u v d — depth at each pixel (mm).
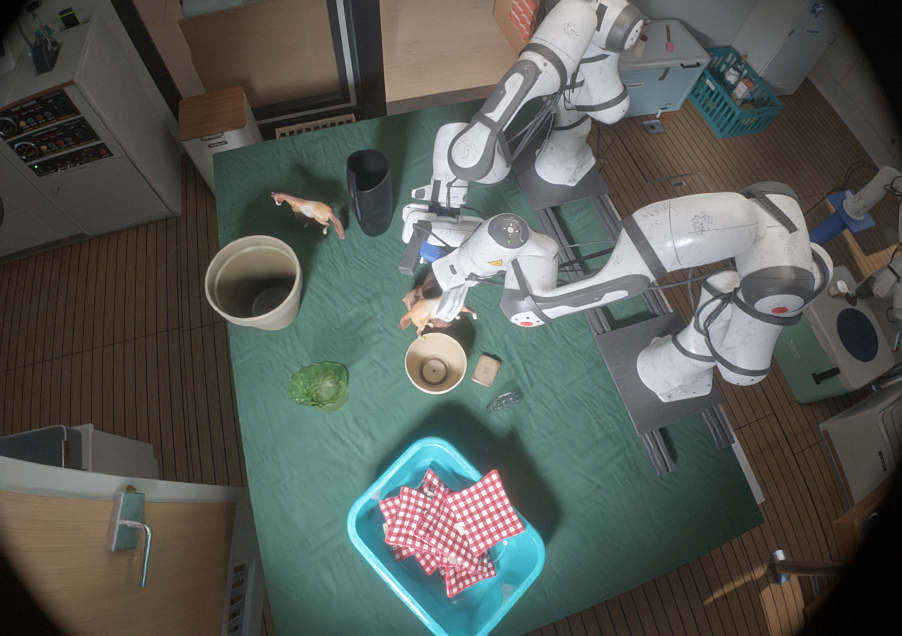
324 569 1003
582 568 1017
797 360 1859
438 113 1654
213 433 1799
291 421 1153
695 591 1573
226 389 1881
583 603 982
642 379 1176
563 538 1047
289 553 1015
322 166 1527
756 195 606
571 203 1487
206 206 2294
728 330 823
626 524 1062
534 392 1204
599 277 687
